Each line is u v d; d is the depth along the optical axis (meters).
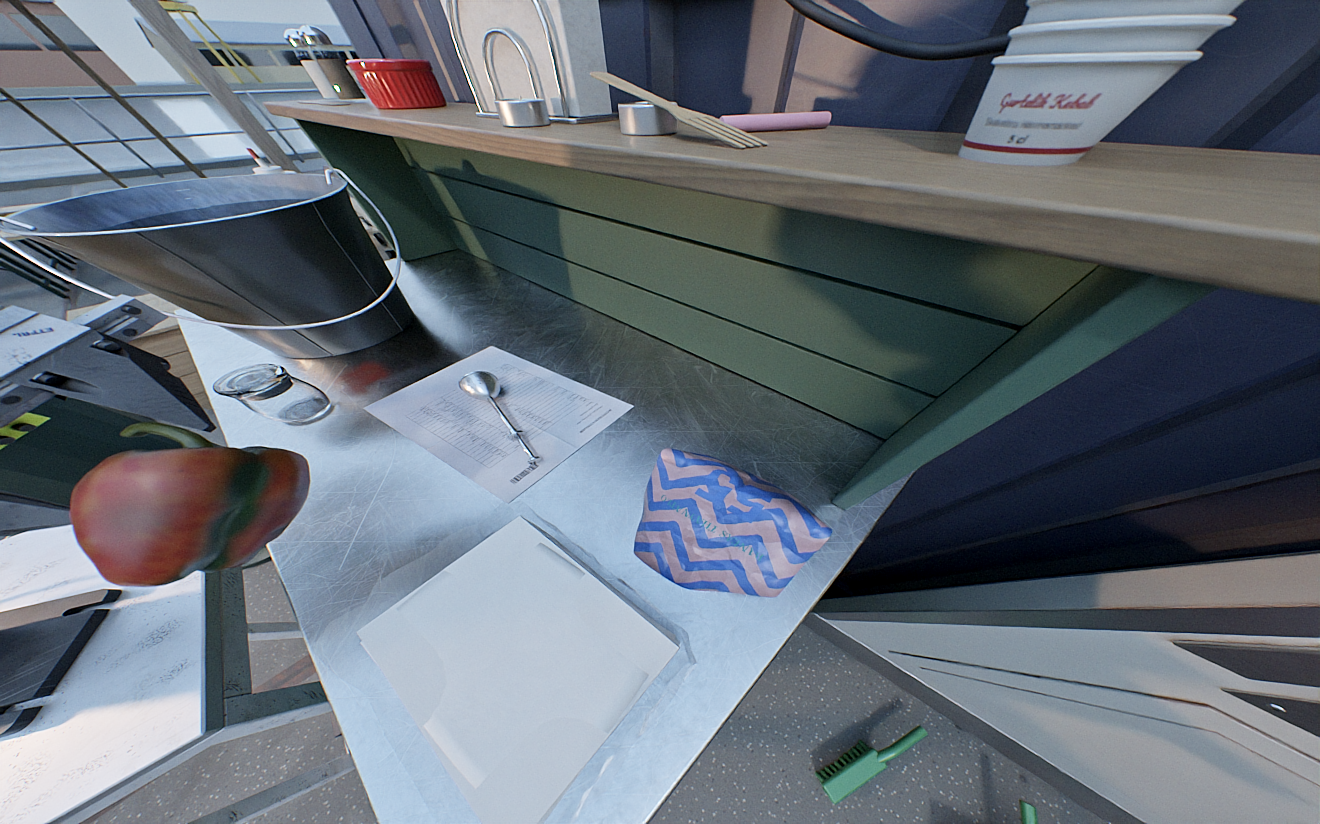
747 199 0.167
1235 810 0.374
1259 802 0.335
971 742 0.819
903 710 0.861
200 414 0.189
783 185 0.152
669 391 0.477
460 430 0.428
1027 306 0.238
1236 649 0.220
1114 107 0.125
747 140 0.185
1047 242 0.113
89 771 0.245
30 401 0.178
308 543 0.328
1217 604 0.212
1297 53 0.158
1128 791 0.512
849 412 0.414
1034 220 0.112
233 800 0.766
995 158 0.148
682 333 0.517
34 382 0.159
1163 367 0.246
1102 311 0.130
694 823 0.736
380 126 0.360
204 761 0.811
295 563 0.314
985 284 0.244
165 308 1.442
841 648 0.936
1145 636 0.263
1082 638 0.309
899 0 0.207
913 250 0.257
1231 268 0.095
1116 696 0.341
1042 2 0.118
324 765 0.615
